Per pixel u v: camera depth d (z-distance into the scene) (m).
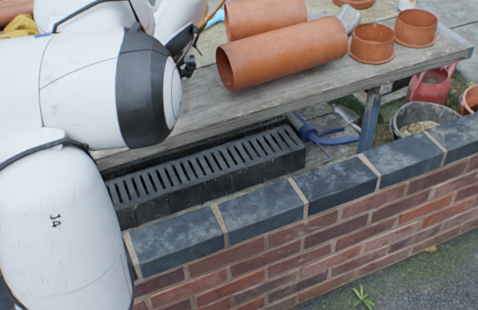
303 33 1.110
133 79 0.402
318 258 1.458
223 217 1.216
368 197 1.347
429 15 1.314
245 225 1.198
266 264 1.354
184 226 1.199
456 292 1.612
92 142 0.427
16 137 0.409
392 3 1.472
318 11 1.449
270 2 1.219
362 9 1.446
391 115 2.291
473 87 2.034
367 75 1.202
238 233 1.205
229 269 1.300
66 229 0.384
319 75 1.208
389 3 1.472
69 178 0.384
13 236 0.378
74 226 0.388
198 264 1.222
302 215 1.268
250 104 1.133
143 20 0.539
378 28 1.281
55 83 0.400
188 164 1.450
